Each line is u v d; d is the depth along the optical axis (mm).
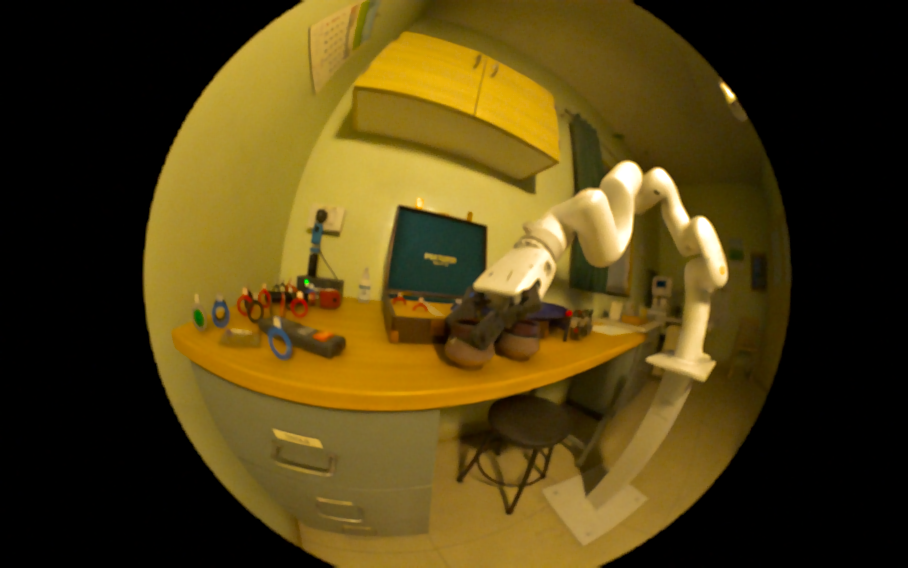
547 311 416
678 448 329
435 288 660
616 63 649
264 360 125
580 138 983
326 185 554
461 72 462
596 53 651
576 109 1215
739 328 709
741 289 818
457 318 285
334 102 466
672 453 327
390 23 317
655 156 1650
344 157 569
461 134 604
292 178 436
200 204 85
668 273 2241
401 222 641
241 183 194
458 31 678
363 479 159
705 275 250
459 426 836
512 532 233
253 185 243
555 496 391
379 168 635
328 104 430
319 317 327
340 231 578
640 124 1278
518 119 572
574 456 644
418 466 198
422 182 711
